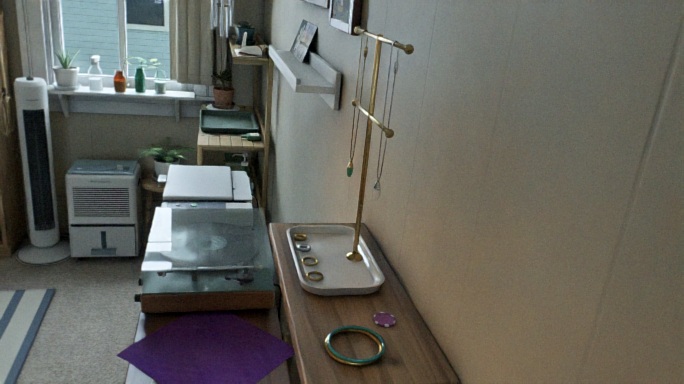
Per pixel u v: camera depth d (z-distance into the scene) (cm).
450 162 63.1
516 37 49.8
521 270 48.4
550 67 44.7
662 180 33.4
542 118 45.7
